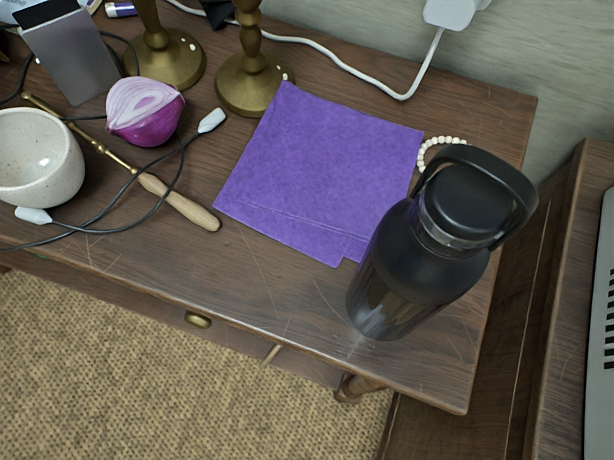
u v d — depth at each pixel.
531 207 0.211
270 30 0.578
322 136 0.512
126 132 0.462
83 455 1.110
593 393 0.445
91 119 0.479
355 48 0.572
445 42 0.556
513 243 0.713
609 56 0.510
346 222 0.473
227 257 0.463
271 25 0.581
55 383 1.167
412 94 0.549
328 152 0.504
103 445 1.118
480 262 0.273
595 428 0.430
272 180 0.488
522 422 0.501
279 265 0.462
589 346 0.472
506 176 0.206
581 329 0.489
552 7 0.482
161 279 0.452
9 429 1.129
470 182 0.235
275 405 1.162
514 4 0.491
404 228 0.271
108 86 0.530
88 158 0.500
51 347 1.199
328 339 0.435
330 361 0.431
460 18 0.428
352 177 0.493
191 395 1.165
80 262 0.456
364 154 0.505
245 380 1.182
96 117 0.482
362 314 0.390
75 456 1.109
